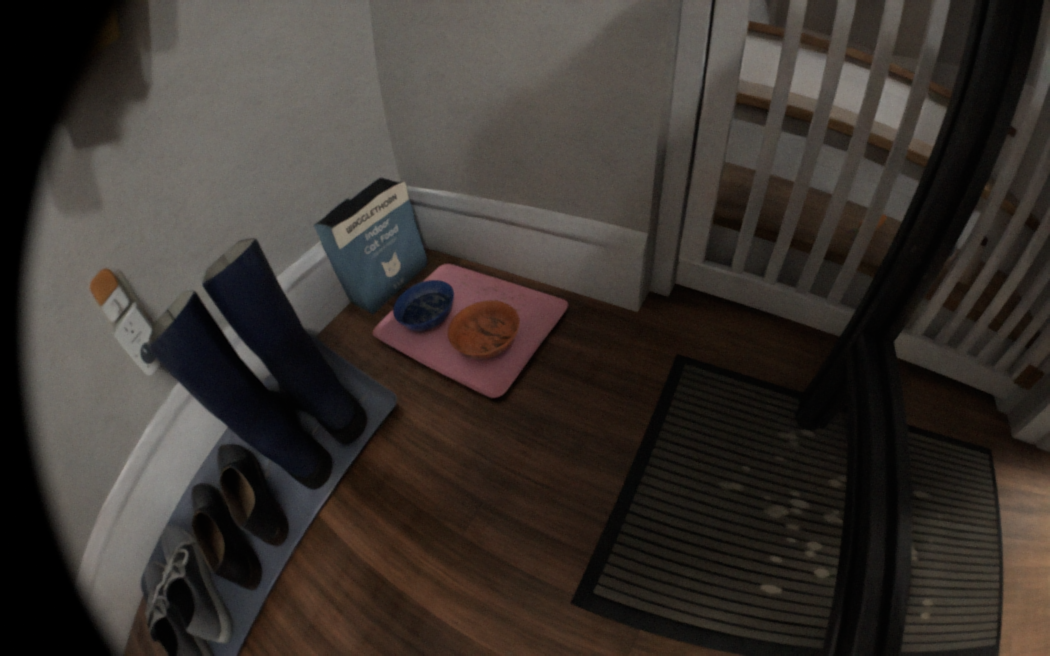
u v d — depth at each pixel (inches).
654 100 17.17
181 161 8.67
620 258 24.57
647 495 17.94
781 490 18.05
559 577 14.74
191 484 11.68
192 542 8.91
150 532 6.93
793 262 25.59
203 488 11.41
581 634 12.85
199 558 8.67
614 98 17.79
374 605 11.94
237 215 14.27
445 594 13.27
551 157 21.79
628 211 22.66
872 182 27.28
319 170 19.71
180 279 10.97
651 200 21.54
